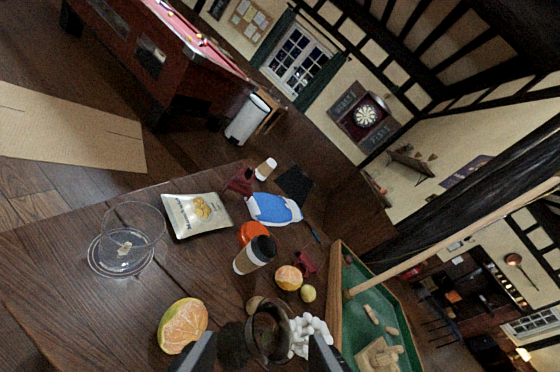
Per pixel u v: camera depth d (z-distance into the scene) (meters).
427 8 1.969
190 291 0.315
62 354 0.173
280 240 0.607
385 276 0.487
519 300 3.359
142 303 0.256
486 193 0.941
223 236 0.457
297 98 3.701
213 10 3.704
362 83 3.293
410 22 2.301
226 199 0.561
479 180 1.061
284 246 0.600
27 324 0.169
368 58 3.142
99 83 1.492
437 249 0.423
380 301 0.758
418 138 2.485
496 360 3.664
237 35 3.734
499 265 3.352
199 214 0.407
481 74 2.036
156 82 1.345
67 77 1.279
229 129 2.506
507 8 1.143
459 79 2.445
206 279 0.351
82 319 0.202
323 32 3.239
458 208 1.025
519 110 1.218
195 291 0.321
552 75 1.181
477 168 1.153
